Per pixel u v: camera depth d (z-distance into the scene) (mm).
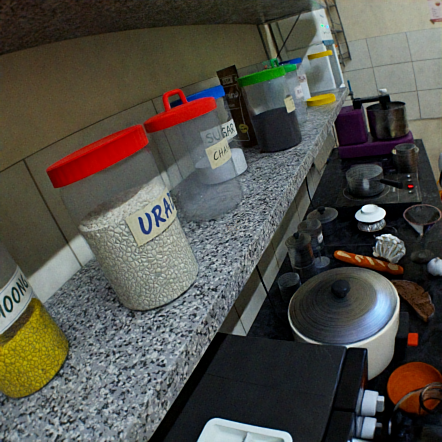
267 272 1013
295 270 968
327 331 579
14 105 365
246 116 689
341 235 1146
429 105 1936
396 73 1930
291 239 947
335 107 853
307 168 554
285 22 1151
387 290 610
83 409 214
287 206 456
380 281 638
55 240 417
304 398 391
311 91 1281
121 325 298
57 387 243
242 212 431
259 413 394
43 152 400
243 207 444
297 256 930
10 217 358
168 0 437
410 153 1233
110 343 278
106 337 288
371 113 1578
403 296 771
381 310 570
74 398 227
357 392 371
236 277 324
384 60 1918
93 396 224
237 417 398
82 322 323
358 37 1916
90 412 210
